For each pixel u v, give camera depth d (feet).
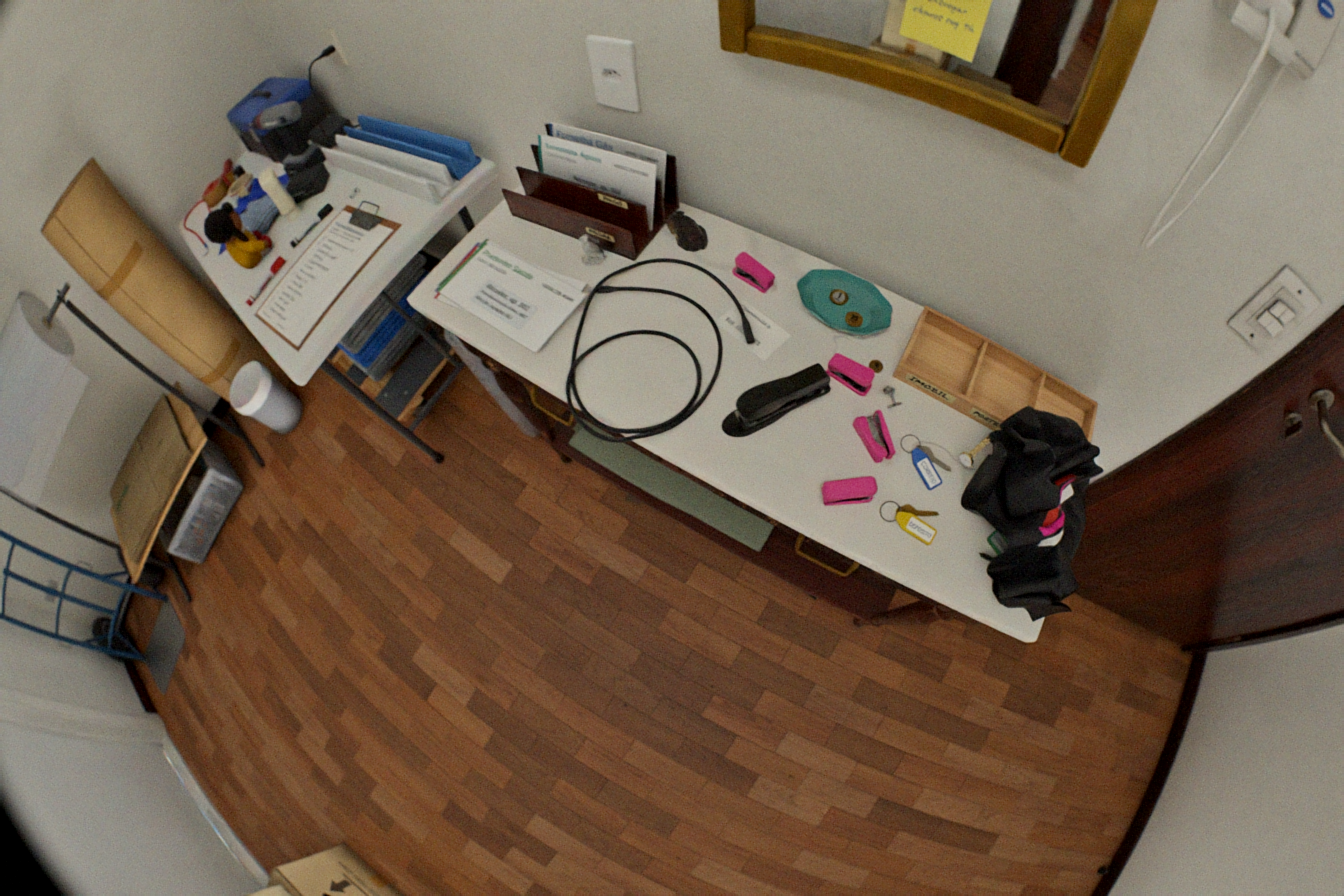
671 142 2.354
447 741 3.477
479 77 2.531
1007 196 1.661
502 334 2.221
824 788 3.400
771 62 1.719
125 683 2.655
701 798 3.374
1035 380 2.090
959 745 3.501
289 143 2.920
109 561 3.131
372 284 2.669
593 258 2.351
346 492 4.492
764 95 1.871
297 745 3.206
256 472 4.533
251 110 3.000
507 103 2.640
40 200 1.325
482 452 4.736
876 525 1.847
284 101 3.023
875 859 3.046
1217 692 2.909
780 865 3.066
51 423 2.120
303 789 2.979
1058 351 2.098
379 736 3.412
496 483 4.594
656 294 2.312
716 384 2.108
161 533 3.477
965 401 1.973
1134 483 2.367
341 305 2.571
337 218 2.918
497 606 4.080
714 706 3.749
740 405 1.884
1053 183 1.497
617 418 2.040
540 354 2.172
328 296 2.591
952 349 2.174
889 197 1.989
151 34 1.771
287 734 3.240
